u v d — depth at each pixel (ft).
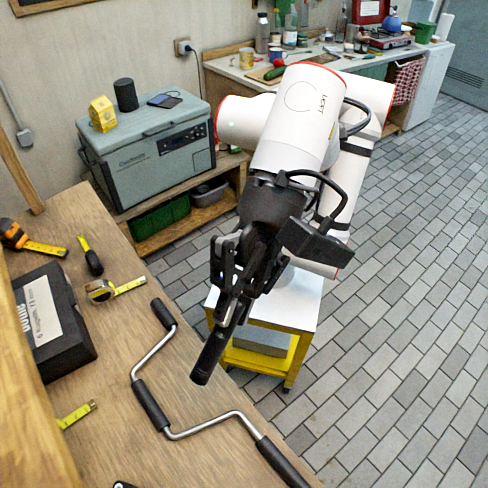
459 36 10.448
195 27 5.417
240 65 5.582
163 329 2.308
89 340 2.133
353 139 2.450
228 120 1.550
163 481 1.630
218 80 5.918
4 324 0.722
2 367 0.647
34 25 3.798
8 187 4.941
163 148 4.758
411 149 8.980
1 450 0.533
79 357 1.997
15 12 3.542
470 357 4.800
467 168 8.458
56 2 3.759
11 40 3.729
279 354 4.151
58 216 3.104
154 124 4.434
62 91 4.646
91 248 2.818
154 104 4.777
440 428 4.091
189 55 5.734
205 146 5.291
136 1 4.471
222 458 1.731
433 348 4.954
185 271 6.082
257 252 1.170
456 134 9.782
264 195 1.131
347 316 5.430
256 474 1.668
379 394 4.509
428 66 7.851
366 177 8.002
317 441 4.102
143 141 4.468
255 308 3.155
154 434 1.815
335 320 5.385
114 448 1.741
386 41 6.823
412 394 4.469
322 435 4.171
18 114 4.381
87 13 4.140
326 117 1.124
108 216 3.091
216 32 5.750
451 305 5.493
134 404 1.937
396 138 9.361
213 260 1.131
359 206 7.267
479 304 5.475
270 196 1.125
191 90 6.278
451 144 9.307
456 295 5.633
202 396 1.989
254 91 5.271
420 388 4.522
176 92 5.150
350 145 2.466
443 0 10.235
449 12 10.236
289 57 6.127
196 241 6.577
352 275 6.001
